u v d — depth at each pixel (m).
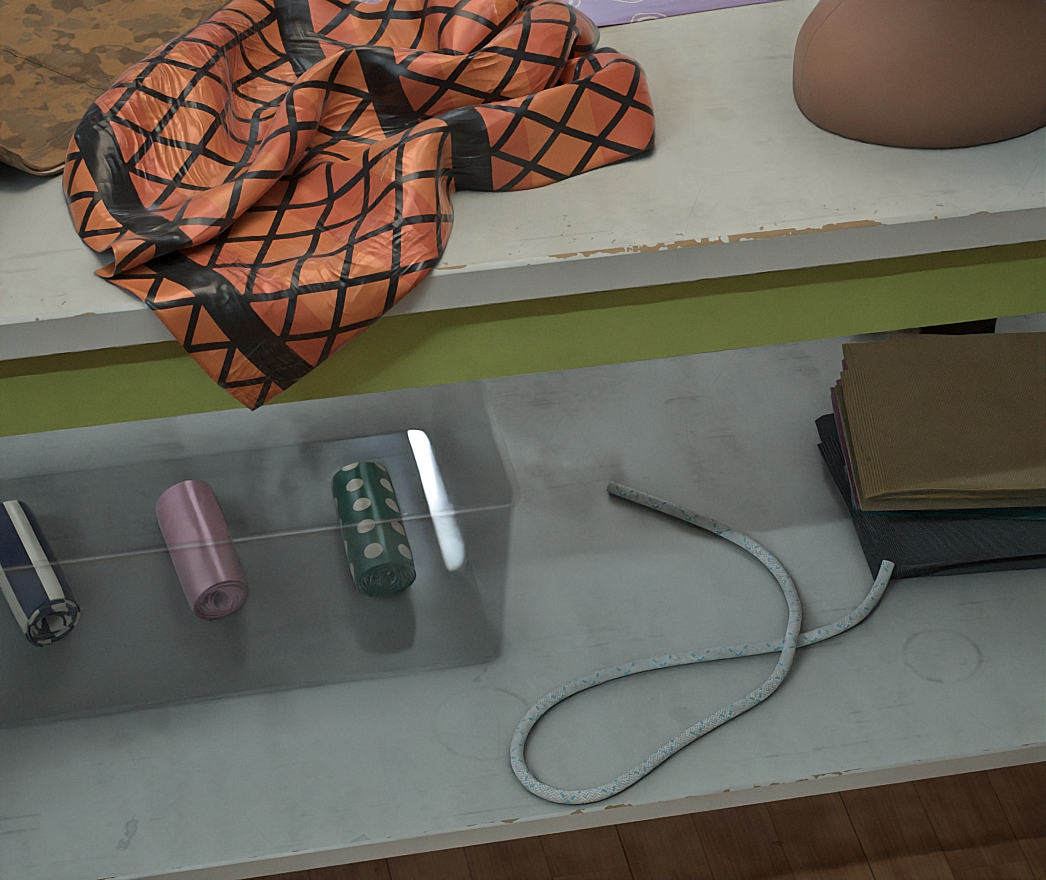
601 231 1.757
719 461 2.402
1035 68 1.814
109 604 2.259
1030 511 2.306
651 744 2.151
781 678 2.194
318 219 1.757
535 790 2.105
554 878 2.441
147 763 2.129
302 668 2.208
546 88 1.821
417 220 1.726
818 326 1.836
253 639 2.231
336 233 1.741
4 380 1.733
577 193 1.788
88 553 2.304
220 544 2.250
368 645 2.228
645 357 1.823
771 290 1.811
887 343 2.403
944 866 2.458
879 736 2.161
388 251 1.718
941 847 2.474
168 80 1.801
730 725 2.167
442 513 2.347
